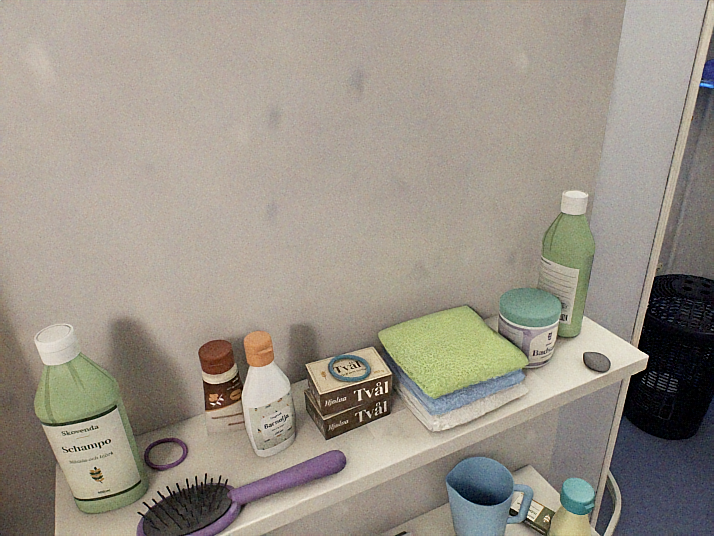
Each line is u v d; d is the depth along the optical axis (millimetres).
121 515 579
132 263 592
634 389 2401
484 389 671
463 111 696
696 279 2240
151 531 542
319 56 588
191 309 645
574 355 779
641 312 1319
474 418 669
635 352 778
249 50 555
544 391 716
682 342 2117
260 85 574
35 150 510
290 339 725
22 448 625
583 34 728
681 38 1011
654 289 2230
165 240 598
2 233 526
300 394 734
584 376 738
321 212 667
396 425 675
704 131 2473
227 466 631
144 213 576
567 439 1422
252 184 614
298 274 689
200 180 587
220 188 600
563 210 747
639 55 984
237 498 571
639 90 1019
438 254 776
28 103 492
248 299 673
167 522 546
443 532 983
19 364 584
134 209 570
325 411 645
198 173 583
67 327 510
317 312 726
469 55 666
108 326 610
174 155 565
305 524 890
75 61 495
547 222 845
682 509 2076
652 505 2099
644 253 1235
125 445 560
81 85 504
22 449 625
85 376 514
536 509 991
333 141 635
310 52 582
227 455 646
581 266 756
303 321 722
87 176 538
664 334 2155
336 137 635
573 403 1364
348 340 769
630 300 1287
